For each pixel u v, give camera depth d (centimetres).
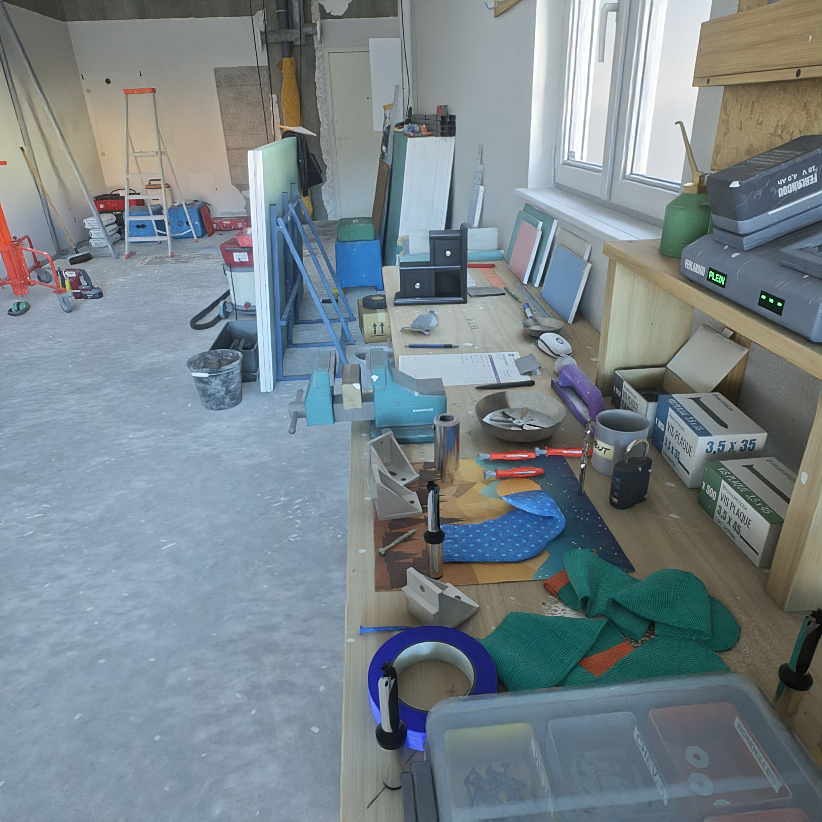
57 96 710.1
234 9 750.4
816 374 56.3
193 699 159.0
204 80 781.2
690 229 89.4
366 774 50.8
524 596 68.6
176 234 739.6
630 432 86.1
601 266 163.5
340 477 253.4
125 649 175.0
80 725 153.4
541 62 214.1
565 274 178.6
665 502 83.6
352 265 504.6
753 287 65.2
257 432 292.2
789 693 51.0
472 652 58.8
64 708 158.0
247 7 750.4
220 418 307.3
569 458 94.9
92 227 727.0
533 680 56.4
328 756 143.6
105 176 822.5
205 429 297.1
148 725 152.7
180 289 544.1
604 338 110.7
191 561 208.7
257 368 363.2
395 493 81.0
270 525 225.5
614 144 168.8
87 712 156.7
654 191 148.3
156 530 225.2
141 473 262.1
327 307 476.7
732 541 75.8
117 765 143.5
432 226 428.1
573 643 61.0
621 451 87.7
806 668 50.0
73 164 632.4
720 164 98.0
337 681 162.4
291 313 387.7
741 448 83.6
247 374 349.3
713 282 72.7
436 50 470.6
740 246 70.5
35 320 473.9
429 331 170.2
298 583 197.0
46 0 698.9
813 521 59.8
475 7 310.2
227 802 134.8
